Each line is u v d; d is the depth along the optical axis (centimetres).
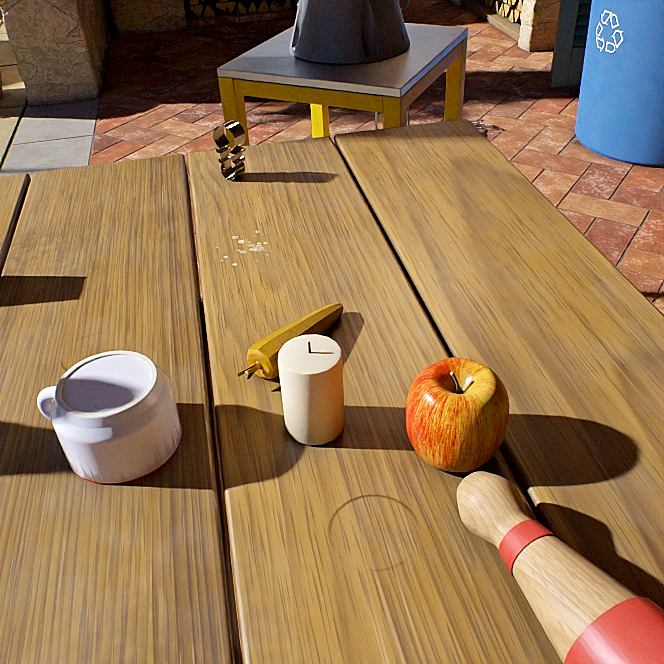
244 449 54.6
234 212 85.7
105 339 66.5
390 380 60.3
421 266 74.4
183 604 44.3
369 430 55.7
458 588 44.4
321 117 173.1
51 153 297.2
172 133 308.9
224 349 64.6
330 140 102.2
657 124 252.4
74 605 44.5
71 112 335.7
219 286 72.9
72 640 42.6
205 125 314.8
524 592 41.2
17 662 41.6
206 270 75.5
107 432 49.4
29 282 75.0
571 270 72.6
